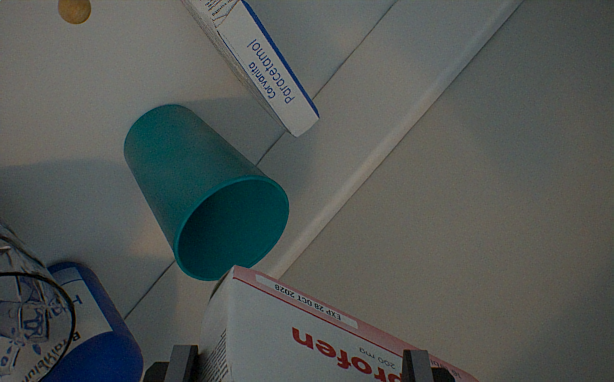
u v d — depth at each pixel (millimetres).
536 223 498
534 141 516
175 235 481
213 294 304
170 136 517
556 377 463
